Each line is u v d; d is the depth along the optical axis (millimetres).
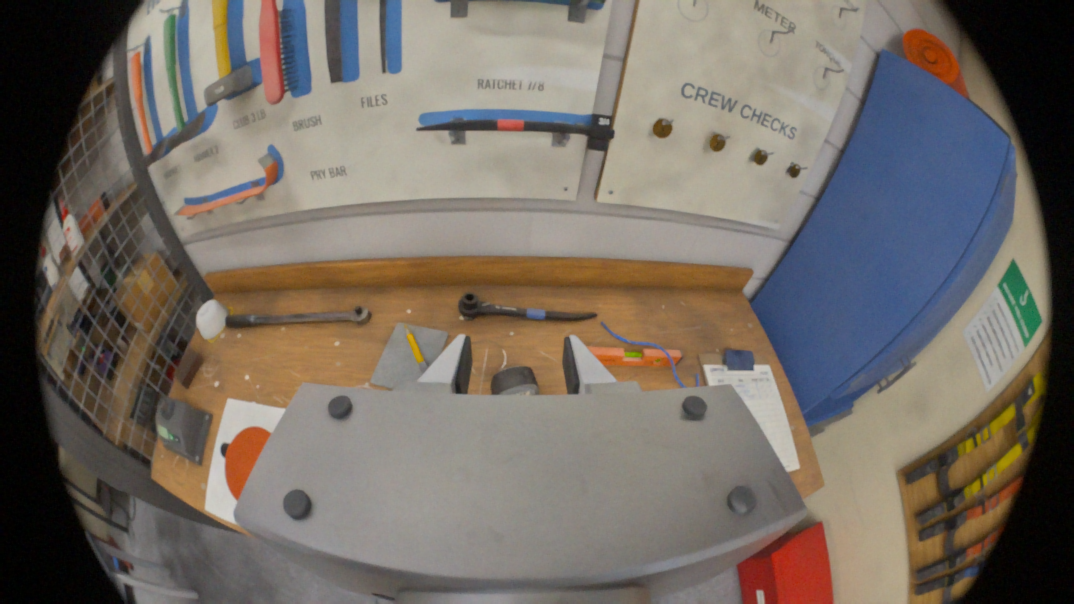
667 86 406
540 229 655
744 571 927
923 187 251
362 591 52
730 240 710
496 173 523
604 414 66
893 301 380
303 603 673
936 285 257
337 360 567
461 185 533
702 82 394
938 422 408
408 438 57
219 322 544
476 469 53
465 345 118
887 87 246
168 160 276
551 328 682
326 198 500
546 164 518
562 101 429
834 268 556
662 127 446
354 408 61
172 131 236
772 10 252
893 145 300
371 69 338
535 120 452
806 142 457
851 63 274
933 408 449
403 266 667
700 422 63
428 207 581
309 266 624
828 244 568
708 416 65
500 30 328
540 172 530
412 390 85
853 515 705
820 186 564
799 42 286
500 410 66
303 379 525
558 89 412
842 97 361
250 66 246
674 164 526
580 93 419
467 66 367
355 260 649
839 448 913
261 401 471
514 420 64
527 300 727
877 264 420
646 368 639
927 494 345
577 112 445
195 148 301
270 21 170
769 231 688
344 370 556
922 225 277
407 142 451
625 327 705
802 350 671
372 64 332
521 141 480
